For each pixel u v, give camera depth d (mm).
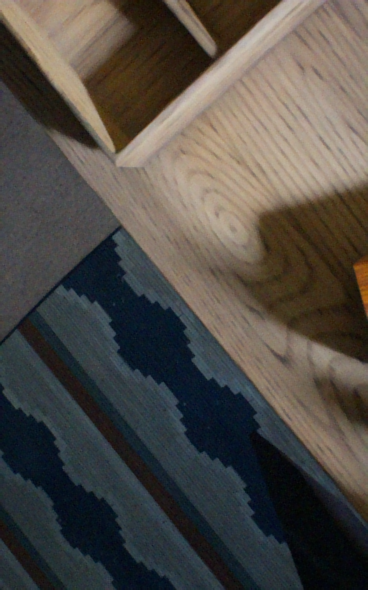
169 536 1361
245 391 1261
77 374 1374
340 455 445
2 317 1420
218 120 439
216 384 1278
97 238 1320
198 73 431
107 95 454
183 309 1277
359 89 407
